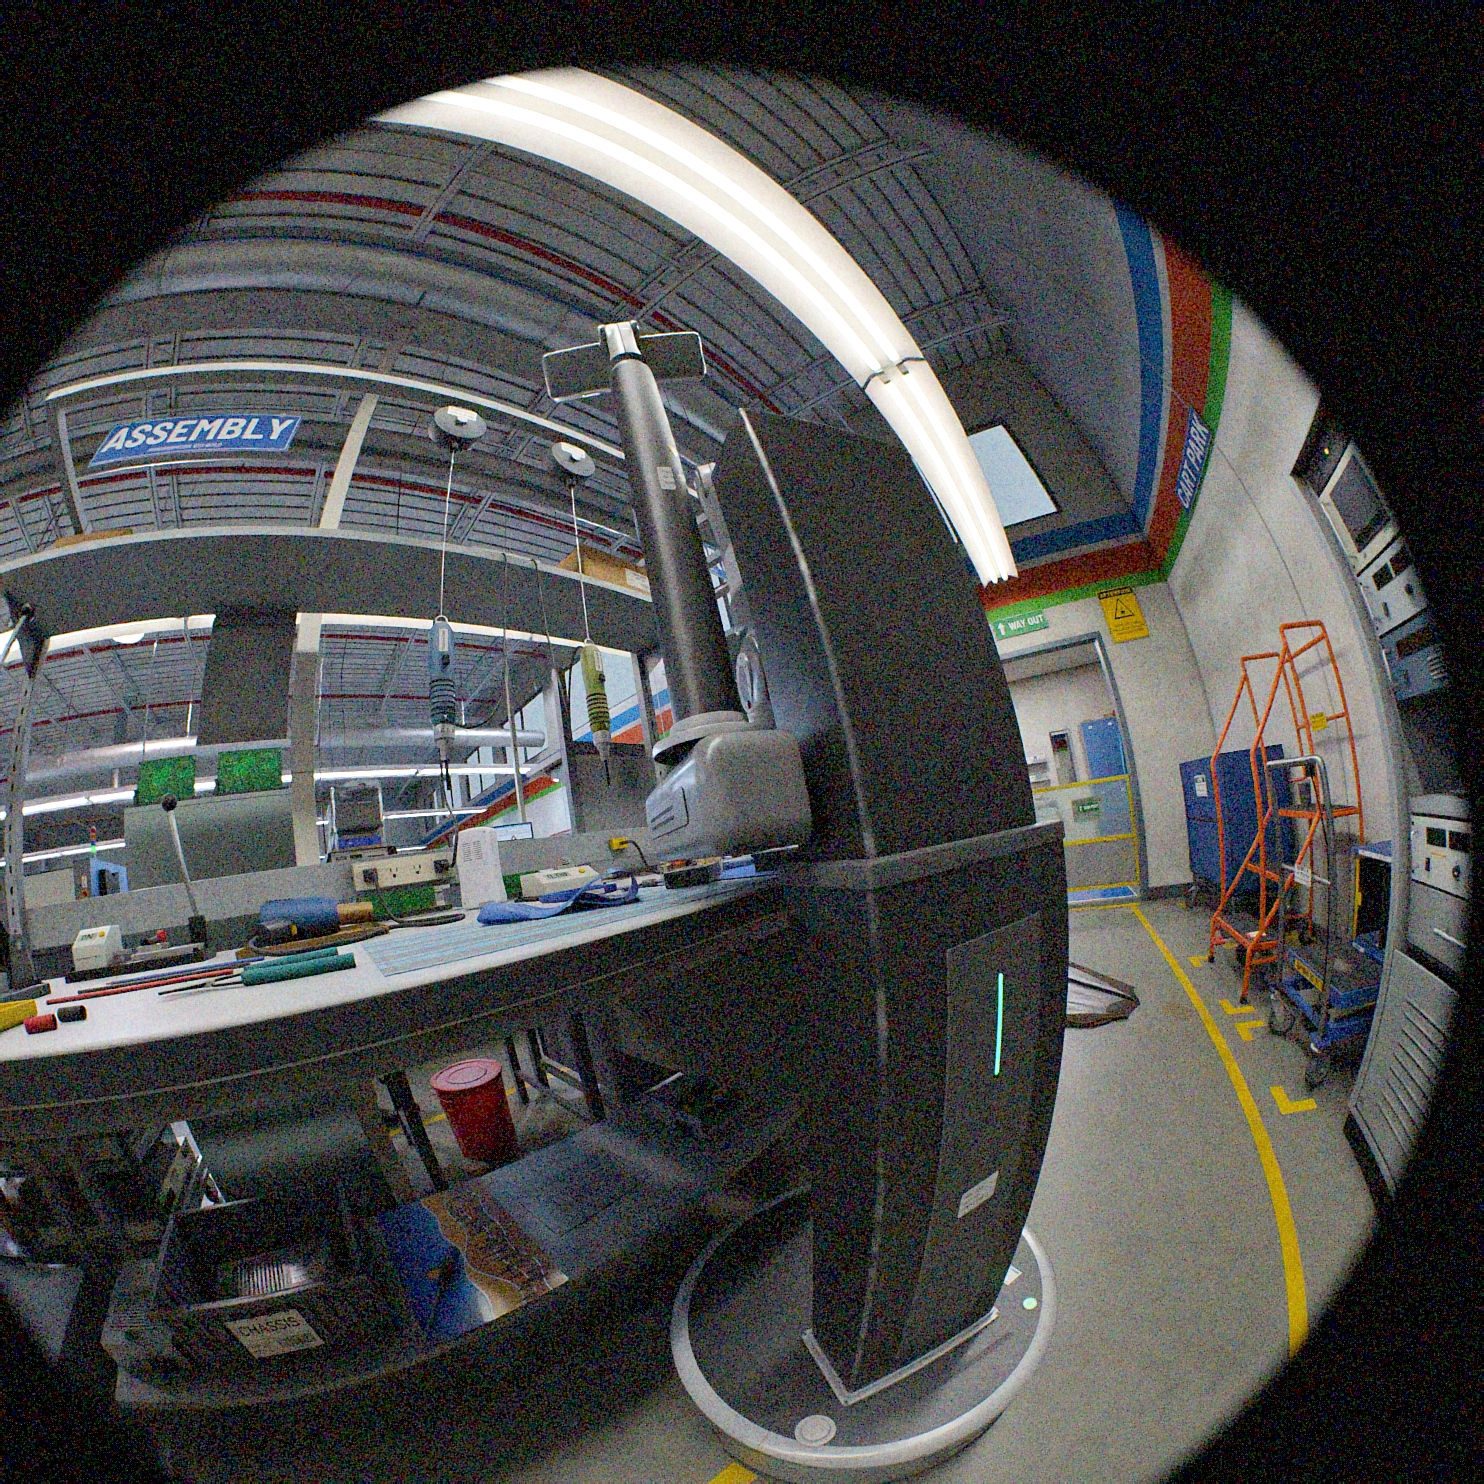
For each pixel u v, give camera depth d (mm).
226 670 561
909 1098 243
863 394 2811
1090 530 1973
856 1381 241
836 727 267
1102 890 2891
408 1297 412
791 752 277
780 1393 273
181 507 1827
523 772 7264
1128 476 1335
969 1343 255
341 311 508
